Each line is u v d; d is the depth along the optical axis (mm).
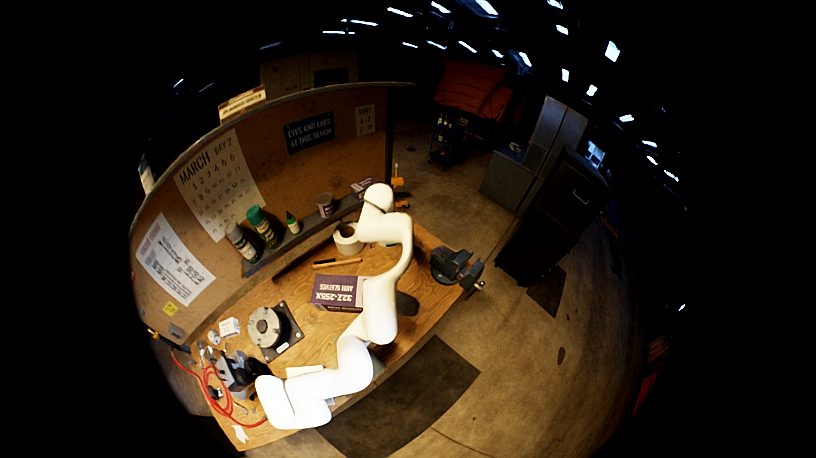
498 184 2599
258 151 383
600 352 1145
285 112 370
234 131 265
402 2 1346
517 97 4521
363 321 427
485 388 1127
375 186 416
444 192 2816
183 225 225
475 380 1184
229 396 244
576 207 946
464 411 986
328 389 291
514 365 1258
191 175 196
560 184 972
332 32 5949
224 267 460
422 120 6056
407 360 1288
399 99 6477
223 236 412
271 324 513
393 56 3954
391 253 933
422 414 967
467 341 1429
